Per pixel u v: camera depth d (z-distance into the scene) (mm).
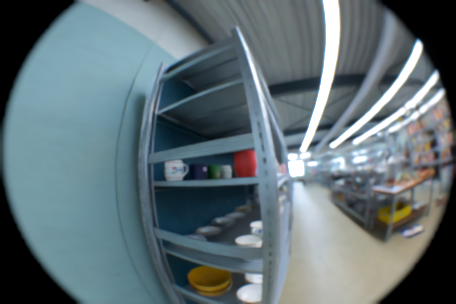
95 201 403
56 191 234
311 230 1874
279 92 3719
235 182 382
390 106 3841
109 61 482
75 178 340
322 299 315
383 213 968
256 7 1314
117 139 577
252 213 1060
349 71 2672
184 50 1329
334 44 1449
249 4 1249
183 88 846
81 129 392
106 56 451
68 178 307
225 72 813
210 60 691
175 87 772
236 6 1312
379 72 1424
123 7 386
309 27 1562
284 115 6050
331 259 869
